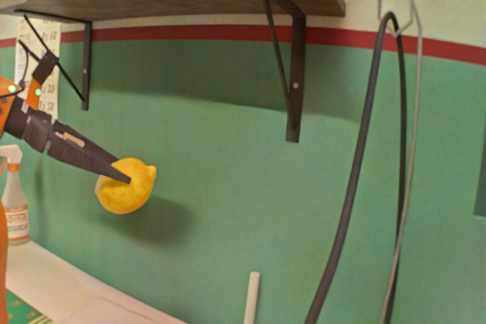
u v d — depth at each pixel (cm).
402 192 39.6
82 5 62.0
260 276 63.2
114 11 67.6
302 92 56.6
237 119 63.9
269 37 59.5
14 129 48.8
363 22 50.5
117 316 66.3
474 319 41.0
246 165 63.5
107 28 79.5
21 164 102.8
